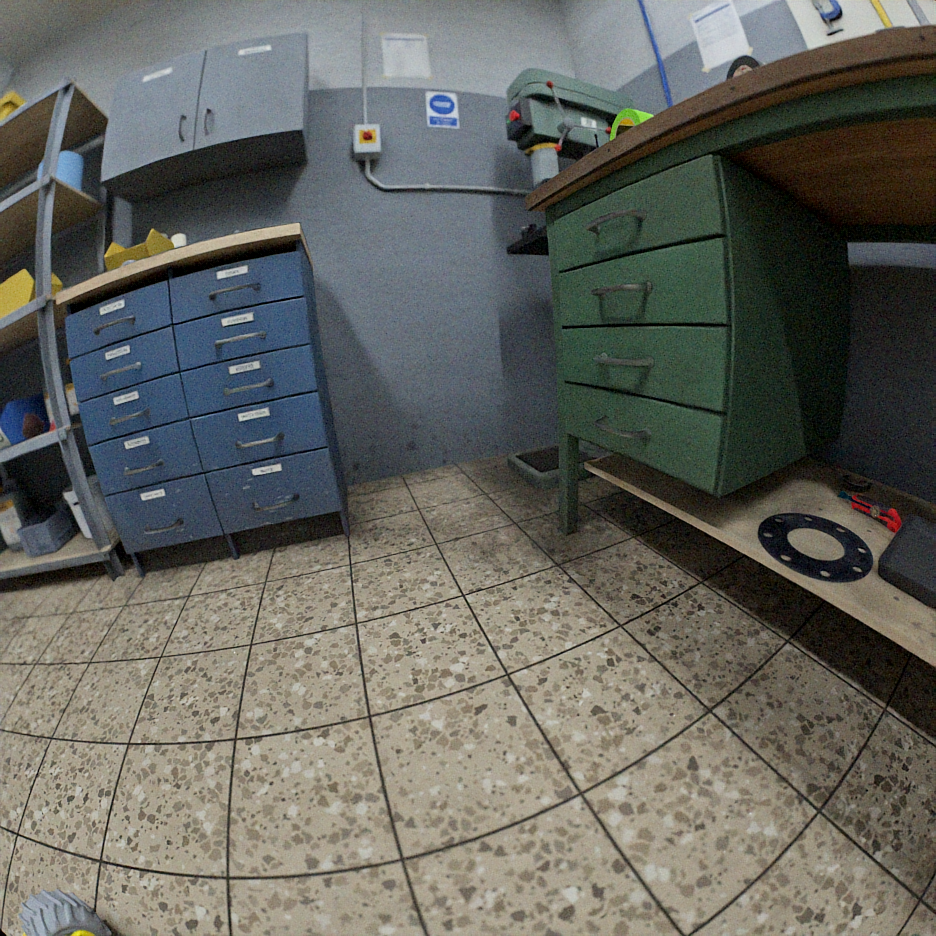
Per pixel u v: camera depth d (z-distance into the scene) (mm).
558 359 886
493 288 1508
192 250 687
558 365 892
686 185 412
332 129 1064
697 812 299
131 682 497
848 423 749
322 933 179
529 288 1564
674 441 582
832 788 240
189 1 487
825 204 471
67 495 808
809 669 446
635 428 671
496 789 390
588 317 730
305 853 282
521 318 1592
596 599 754
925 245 384
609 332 680
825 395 624
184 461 848
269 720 488
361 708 531
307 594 838
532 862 285
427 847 310
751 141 298
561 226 727
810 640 502
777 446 572
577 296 746
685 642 594
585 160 549
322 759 431
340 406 1428
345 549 1039
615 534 994
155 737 396
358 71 992
